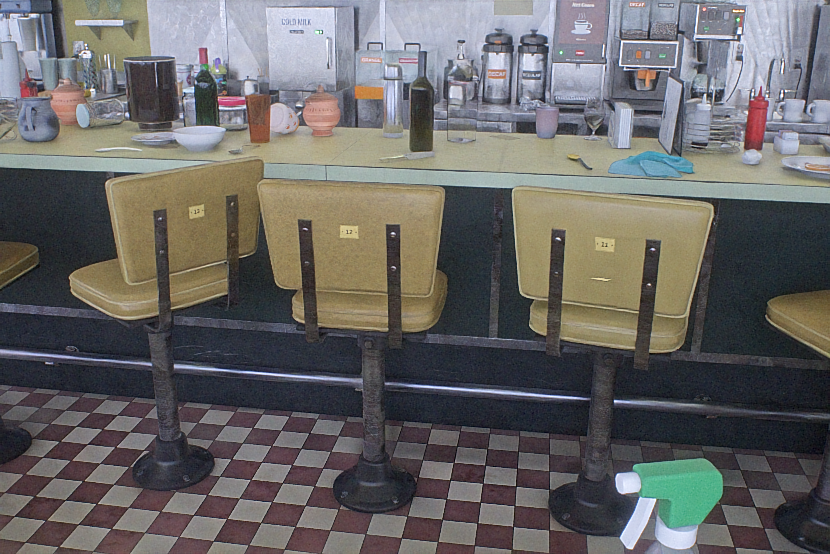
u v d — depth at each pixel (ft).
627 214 5.778
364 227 6.143
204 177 6.666
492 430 9.007
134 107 9.133
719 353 8.355
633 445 8.721
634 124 11.814
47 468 8.159
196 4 14.242
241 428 8.988
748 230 7.905
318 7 12.452
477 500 7.745
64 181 8.865
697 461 2.265
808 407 8.396
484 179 7.343
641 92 12.840
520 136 9.178
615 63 12.598
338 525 7.354
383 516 7.491
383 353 7.394
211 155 7.930
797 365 8.259
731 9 11.360
